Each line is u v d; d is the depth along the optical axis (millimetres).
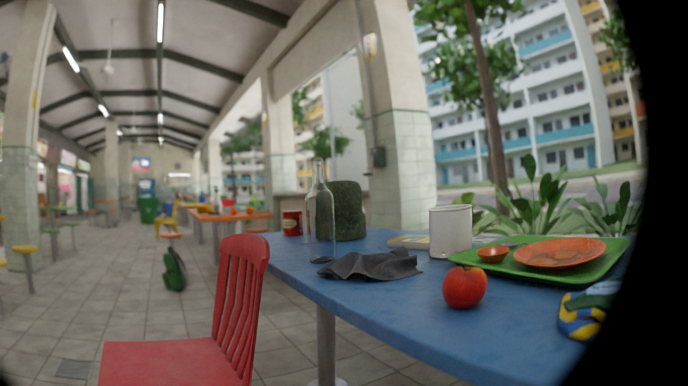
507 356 232
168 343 914
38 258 3015
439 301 454
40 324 1560
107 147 10448
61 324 1665
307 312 2276
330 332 1212
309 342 1742
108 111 9627
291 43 4482
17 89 2966
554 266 380
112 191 10314
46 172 9595
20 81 2989
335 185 1211
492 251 621
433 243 740
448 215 711
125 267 3708
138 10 4797
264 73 5530
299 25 4111
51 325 1600
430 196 2480
